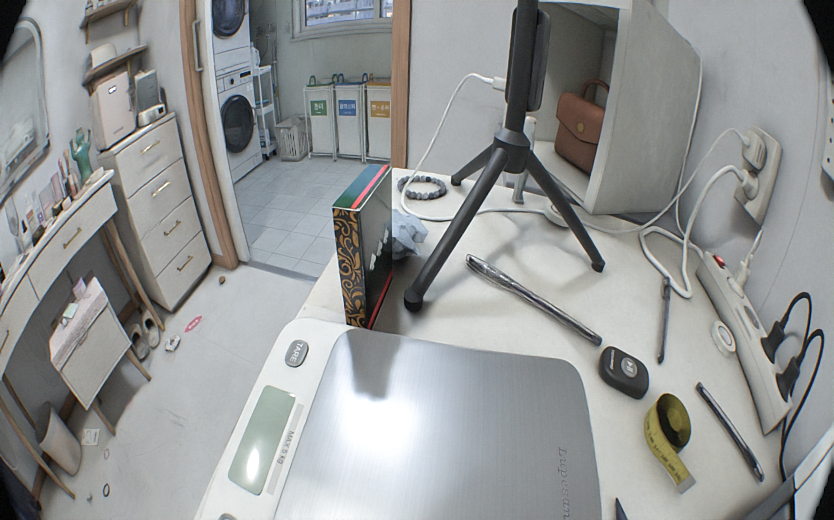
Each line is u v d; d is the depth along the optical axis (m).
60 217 0.398
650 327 0.226
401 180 0.395
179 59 0.806
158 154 0.880
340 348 0.174
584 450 0.127
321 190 2.080
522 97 0.224
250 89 2.096
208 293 1.269
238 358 1.028
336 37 2.148
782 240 0.134
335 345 0.176
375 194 0.180
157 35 0.736
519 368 0.168
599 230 0.352
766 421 0.099
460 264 0.283
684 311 0.241
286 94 2.526
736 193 0.229
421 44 0.689
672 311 0.241
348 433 0.137
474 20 0.621
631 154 0.339
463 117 0.774
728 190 0.267
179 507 0.559
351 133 2.354
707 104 0.297
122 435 0.636
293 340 0.183
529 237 0.325
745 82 0.169
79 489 0.341
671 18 0.350
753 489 0.070
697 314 0.236
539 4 0.446
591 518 0.100
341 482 0.118
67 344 0.411
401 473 0.124
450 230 0.239
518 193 0.376
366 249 0.181
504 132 0.247
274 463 0.124
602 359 0.193
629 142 0.326
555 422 0.141
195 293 1.260
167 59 0.807
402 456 0.130
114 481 0.488
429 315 0.235
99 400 0.666
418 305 0.234
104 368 0.595
